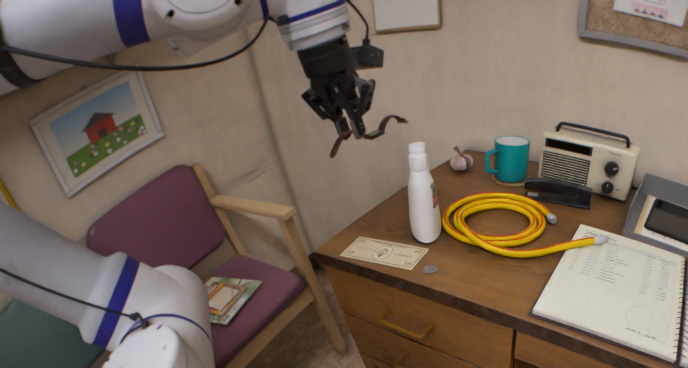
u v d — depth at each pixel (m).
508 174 0.756
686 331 0.477
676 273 0.568
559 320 0.494
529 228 0.631
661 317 0.498
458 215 0.637
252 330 0.931
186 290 0.462
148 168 0.779
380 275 0.576
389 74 0.831
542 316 0.502
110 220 0.689
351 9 0.682
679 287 0.544
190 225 0.955
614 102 0.678
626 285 0.540
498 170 0.760
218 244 1.090
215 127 0.937
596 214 0.703
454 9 0.624
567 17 0.561
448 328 0.608
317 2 0.267
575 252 0.591
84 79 0.411
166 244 0.895
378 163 1.113
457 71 0.763
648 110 0.657
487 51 0.693
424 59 0.762
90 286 0.309
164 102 0.705
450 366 0.701
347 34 0.753
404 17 0.667
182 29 0.146
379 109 0.939
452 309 0.564
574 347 0.496
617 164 0.681
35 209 0.459
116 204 0.726
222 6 0.149
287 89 0.978
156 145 0.765
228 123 0.976
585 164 0.715
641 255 0.595
